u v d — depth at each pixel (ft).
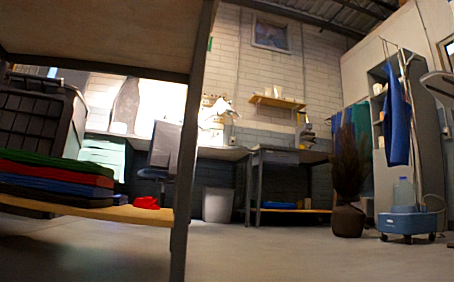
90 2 2.423
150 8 2.554
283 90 11.850
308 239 5.507
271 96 11.617
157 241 4.021
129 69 3.803
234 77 11.388
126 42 3.201
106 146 7.319
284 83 11.961
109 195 2.410
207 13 2.315
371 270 2.656
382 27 9.993
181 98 10.485
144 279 2.061
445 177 6.532
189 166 1.933
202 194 9.150
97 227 4.518
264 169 10.288
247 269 2.765
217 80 11.146
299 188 10.849
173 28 2.897
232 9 12.340
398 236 5.686
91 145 7.209
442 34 6.919
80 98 5.323
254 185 10.395
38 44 3.180
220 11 12.126
